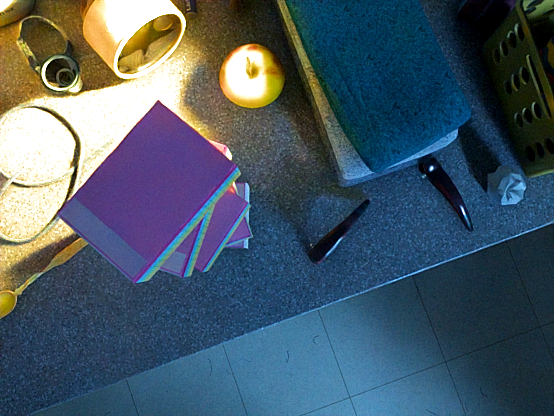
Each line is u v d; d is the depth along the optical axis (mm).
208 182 392
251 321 659
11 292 654
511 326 1553
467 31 689
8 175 675
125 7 579
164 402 1538
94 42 607
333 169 665
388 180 673
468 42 687
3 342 657
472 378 1541
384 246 666
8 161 676
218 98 682
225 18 691
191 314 659
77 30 690
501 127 678
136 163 393
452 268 1568
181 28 654
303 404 1536
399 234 667
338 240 631
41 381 653
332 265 664
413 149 558
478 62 685
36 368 655
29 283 657
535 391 1537
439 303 1559
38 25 691
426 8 691
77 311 660
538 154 628
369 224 668
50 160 676
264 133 678
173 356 655
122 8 579
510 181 635
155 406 1537
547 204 670
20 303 661
